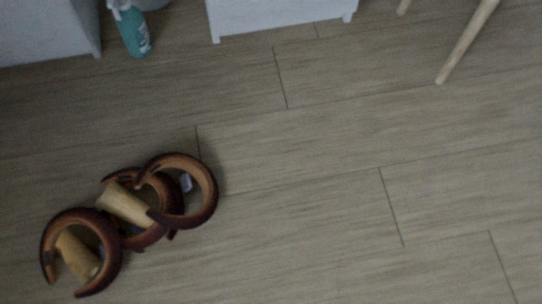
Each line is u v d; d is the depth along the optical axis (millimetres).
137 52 1191
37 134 1130
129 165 1099
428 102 1170
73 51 1143
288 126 1142
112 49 1229
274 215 1053
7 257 1013
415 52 1229
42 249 967
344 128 1140
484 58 1223
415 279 998
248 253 1018
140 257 1014
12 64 1202
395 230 1040
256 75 1199
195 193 1072
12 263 1008
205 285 991
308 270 1005
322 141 1126
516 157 1111
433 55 1226
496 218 1052
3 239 1028
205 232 1036
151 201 1064
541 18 1275
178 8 1284
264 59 1219
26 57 1129
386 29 1259
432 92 1181
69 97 1171
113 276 953
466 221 1049
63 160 1103
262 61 1216
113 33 1249
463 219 1051
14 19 1014
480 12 965
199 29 1256
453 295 985
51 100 1167
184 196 1069
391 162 1105
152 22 1264
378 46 1237
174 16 1273
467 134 1135
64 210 964
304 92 1180
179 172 1093
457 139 1130
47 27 1054
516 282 996
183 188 1065
